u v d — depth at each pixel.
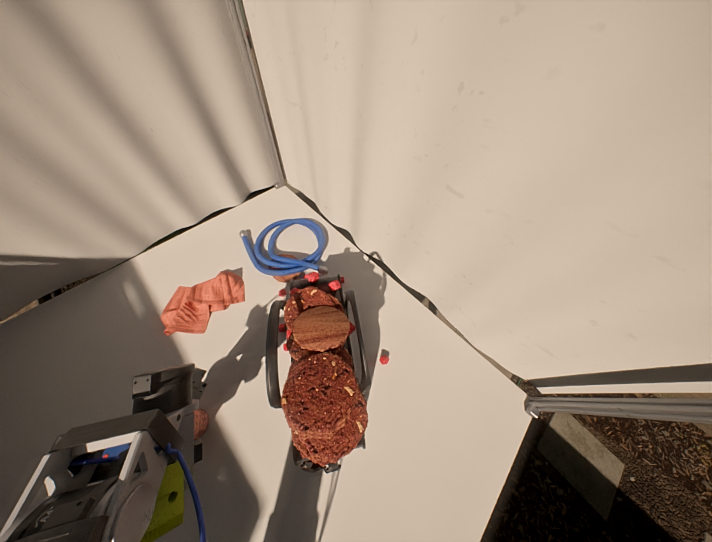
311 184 0.760
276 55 0.505
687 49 0.169
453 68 0.283
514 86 0.245
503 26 0.228
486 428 0.483
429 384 0.523
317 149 0.582
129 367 0.504
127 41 0.417
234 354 0.532
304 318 0.344
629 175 0.224
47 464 0.183
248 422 0.463
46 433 0.434
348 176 0.576
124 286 0.607
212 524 0.384
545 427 1.120
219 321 0.572
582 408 0.400
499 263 0.392
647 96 0.192
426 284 0.604
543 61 0.220
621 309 0.295
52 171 0.455
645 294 0.267
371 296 0.637
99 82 0.431
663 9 0.166
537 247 0.328
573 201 0.268
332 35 0.367
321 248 0.678
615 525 0.945
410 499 0.416
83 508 0.158
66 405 0.460
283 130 0.676
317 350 0.296
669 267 0.239
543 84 0.229
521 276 0.373
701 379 0.288
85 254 0.572
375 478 0.428
